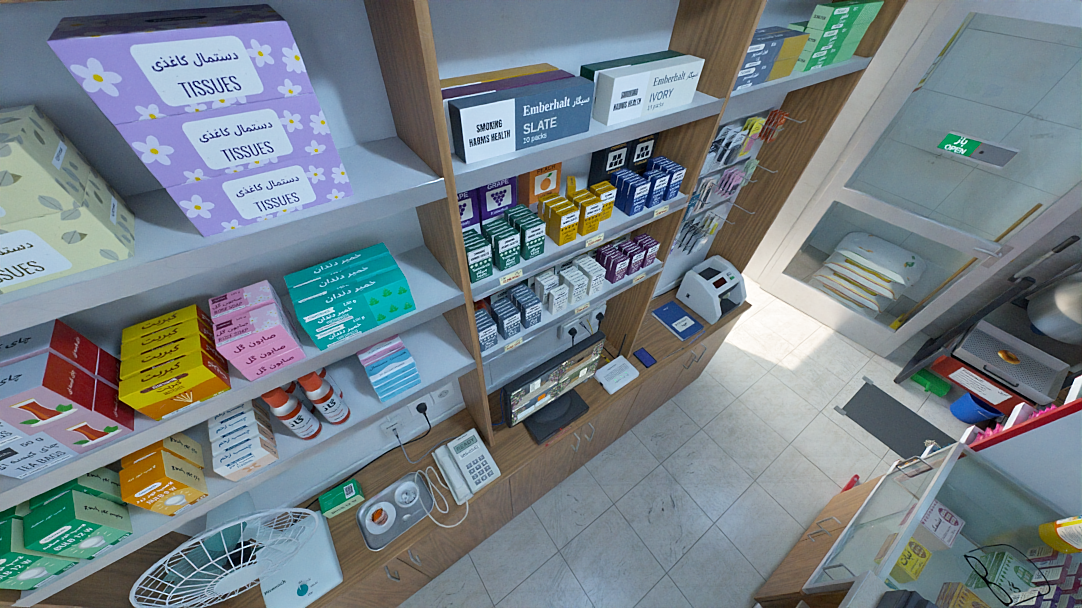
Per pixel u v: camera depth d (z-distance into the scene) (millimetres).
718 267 1962
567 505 2076
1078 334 1984
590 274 1093
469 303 807
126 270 418
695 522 2039
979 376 2306
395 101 617
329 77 578
